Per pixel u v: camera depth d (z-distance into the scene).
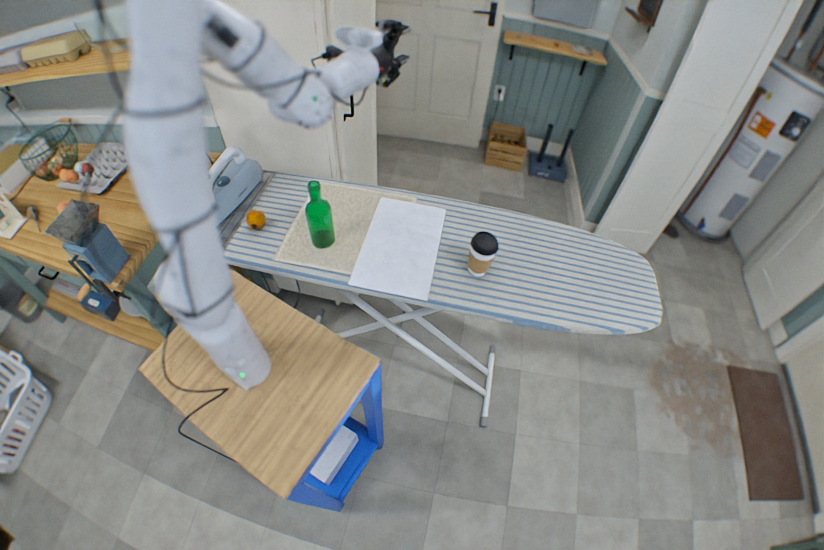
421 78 2.335
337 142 1.107
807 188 1.549
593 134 2.118
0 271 1.578
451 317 1.815
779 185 1.798
